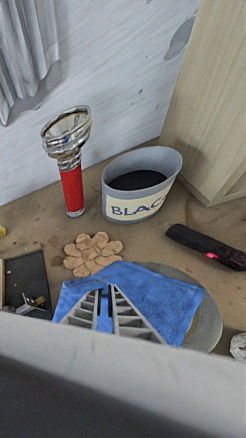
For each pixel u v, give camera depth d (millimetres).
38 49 246
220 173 234
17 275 378
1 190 507
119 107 346
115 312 83
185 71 243
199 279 234
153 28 262
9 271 393
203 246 235
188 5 246
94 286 103
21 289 356
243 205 250
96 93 326
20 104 308
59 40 269
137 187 297
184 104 259
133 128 380
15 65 253
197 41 217
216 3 188
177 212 288
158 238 283
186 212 281
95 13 248
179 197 298
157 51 283
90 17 251
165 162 272
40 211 446
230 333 199
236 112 197
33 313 319
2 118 307
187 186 296
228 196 253
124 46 277
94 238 333
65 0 238
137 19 255
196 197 284
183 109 263
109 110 349
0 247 453
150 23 258
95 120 363
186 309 149
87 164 448
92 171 427
